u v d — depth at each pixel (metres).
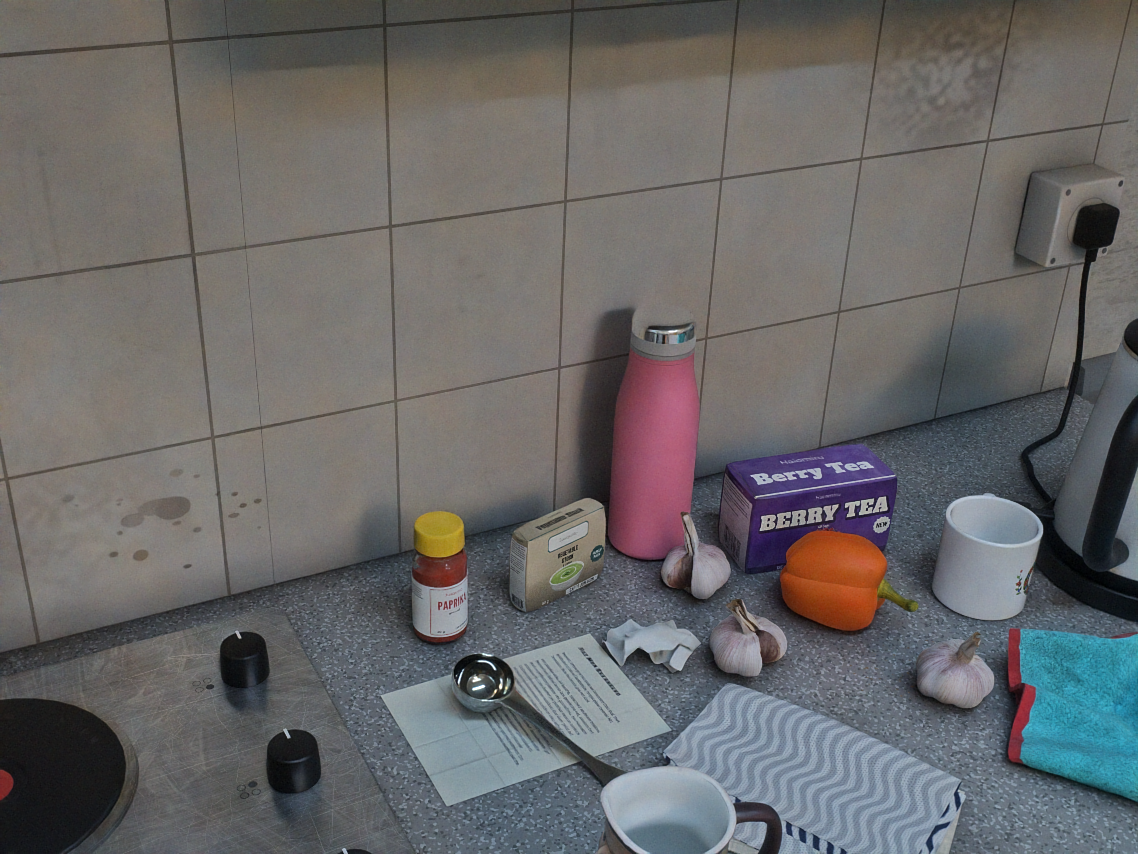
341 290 1.034
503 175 1.054
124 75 0.890
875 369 1.347
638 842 0.794
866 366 1.339
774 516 1.140
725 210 1.170
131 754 0.935
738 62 1.107
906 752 0.977
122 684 1.005
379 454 1.119
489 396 1.144
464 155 1.031
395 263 1.045
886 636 1.096
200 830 0.882
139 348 0.980
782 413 1.315
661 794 0.772
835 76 1.160
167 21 0.887
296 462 1.085
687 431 1.121
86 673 1.015
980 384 1.432
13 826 0.869
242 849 0.869
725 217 1.174
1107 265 1.453
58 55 0.865
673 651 1.052
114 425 0.998
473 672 1.014
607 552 1.188
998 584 1.099
